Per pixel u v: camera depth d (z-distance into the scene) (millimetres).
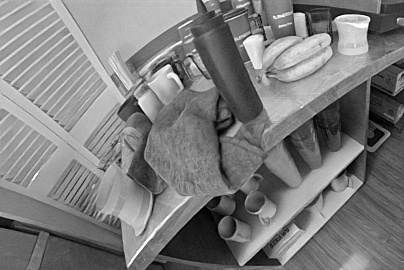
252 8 490
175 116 203
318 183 622
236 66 192
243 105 230
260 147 234
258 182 590
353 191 995
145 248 105
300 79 330
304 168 659
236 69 193
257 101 253
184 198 166
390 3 414
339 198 966
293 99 290
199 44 139
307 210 913
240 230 434
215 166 171
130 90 228
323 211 914
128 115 182
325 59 345
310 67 318
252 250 453
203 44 141
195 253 269
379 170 1215
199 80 358
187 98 234
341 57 389
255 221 516
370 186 1139
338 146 728
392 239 926
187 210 172
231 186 180
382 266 829
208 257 306
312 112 310
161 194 161
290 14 384
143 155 153
